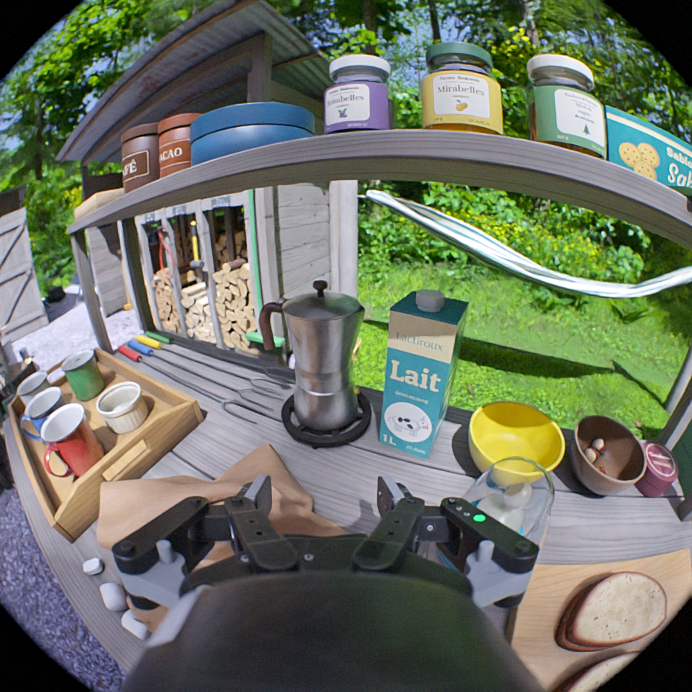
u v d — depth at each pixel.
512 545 0.067
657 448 0.239
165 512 0.087
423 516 0.108
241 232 2.131
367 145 0.164
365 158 0.171
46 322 2.945
